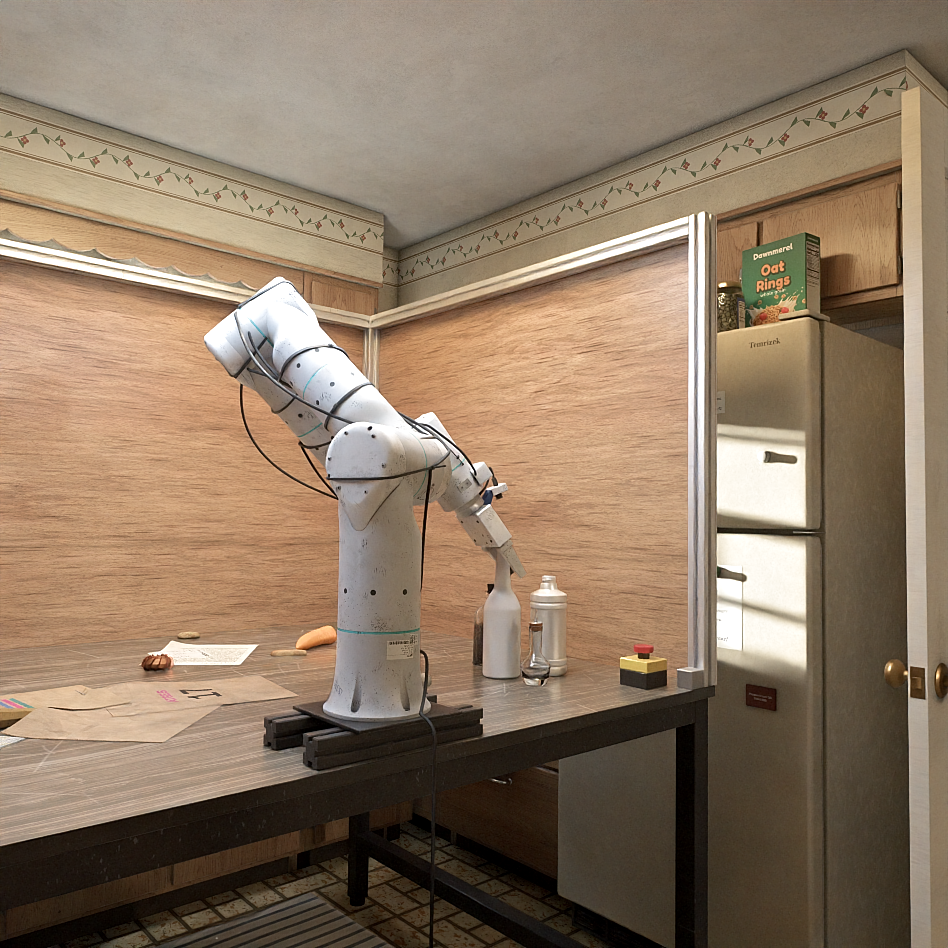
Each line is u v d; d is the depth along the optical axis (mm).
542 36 2065
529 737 1293
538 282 2065
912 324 1498
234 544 2315
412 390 2475
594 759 2233
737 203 2434
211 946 2239
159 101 2423
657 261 1804
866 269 2146
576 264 1934
